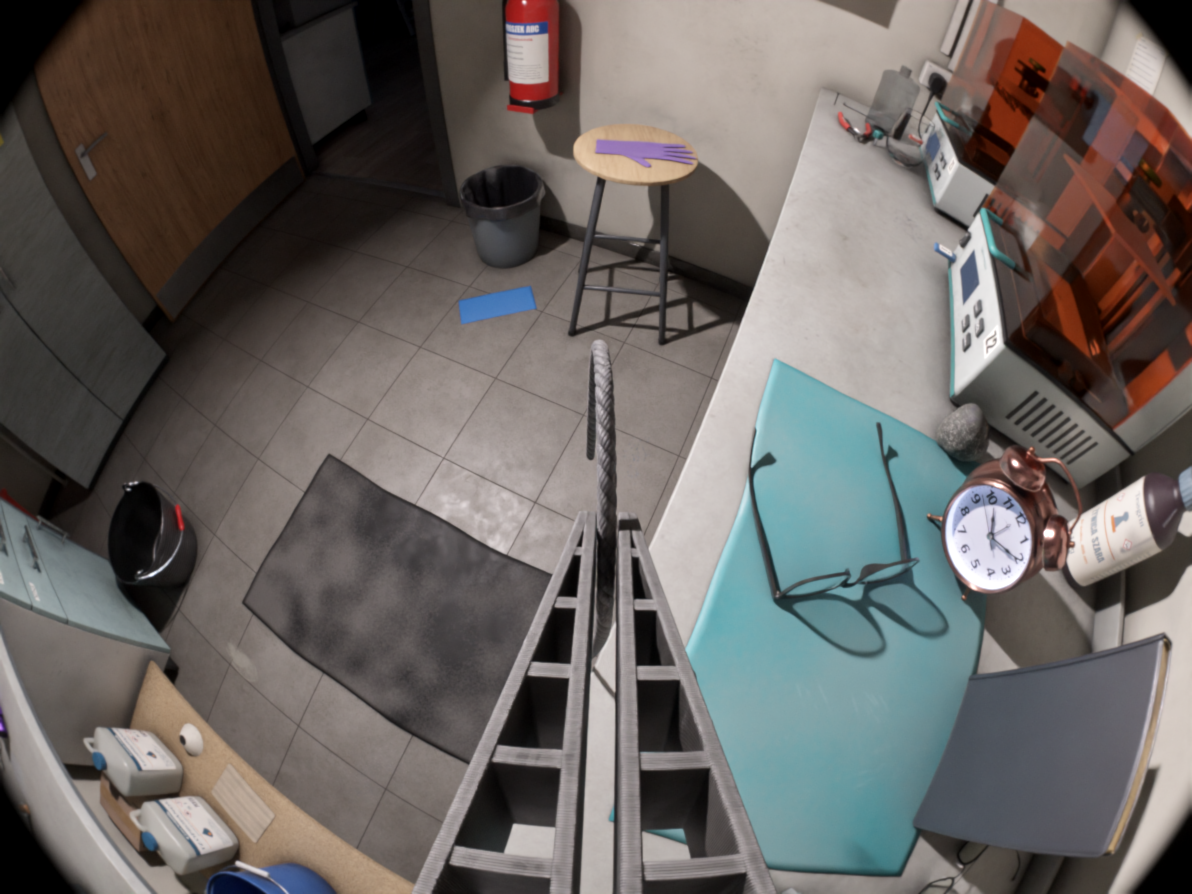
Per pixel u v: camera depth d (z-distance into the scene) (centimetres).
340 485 131.5
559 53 111.7
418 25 110.5
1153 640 14.0
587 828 29.5
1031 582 38.7
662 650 7.5
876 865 26.6
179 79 93.4
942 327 53.7
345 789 94.4
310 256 174.8
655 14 91.4
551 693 6.7
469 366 151.7
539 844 28.7
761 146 116.1
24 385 72.0
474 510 131.5
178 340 154.8
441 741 103.5
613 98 120.9
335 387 146.6
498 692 110.4
